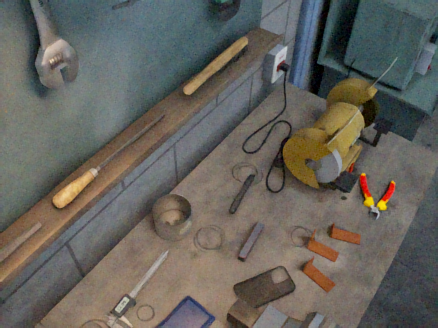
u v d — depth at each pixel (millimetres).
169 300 1023
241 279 1061
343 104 1190
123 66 821
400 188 1250
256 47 1134
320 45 1847
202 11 947
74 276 1085
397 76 1605
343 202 1216
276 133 1390
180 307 995
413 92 1666
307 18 1481
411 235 2155
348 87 1220
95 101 804
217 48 1086
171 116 956
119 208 1112
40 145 738
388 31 1510
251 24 1173
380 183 1262
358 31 1591
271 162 1310
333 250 1110
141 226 1157
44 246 741
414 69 1586
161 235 1128
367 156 1331
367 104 1229
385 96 1699
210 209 1196
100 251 1137
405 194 1236
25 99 659
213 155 1325
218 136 1414
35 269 929
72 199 796
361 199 1223
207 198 1220
